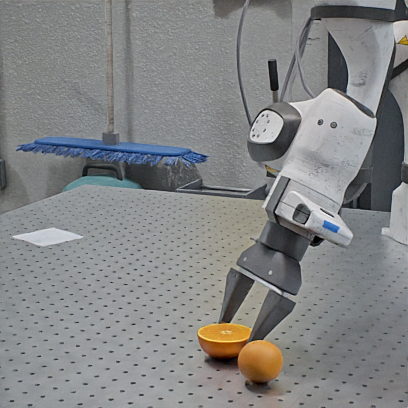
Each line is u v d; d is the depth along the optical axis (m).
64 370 1.209
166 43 3.561
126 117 3.695
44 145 3.630
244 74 3.455
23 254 1.716
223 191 3.584
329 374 1.188
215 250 1.728
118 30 3.634
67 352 1.270
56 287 1.533
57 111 3.821
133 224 1.914
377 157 3.601
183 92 3.572
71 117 3.799
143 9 3.572
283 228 1.226
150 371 1.204
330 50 3.292
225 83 3.494
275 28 3.372
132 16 3.597
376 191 3.627
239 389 1.149
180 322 1.373
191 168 3.621
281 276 1.198
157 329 1.347
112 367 1.218
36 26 3.783
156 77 3.606
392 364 1.215
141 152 3.461
